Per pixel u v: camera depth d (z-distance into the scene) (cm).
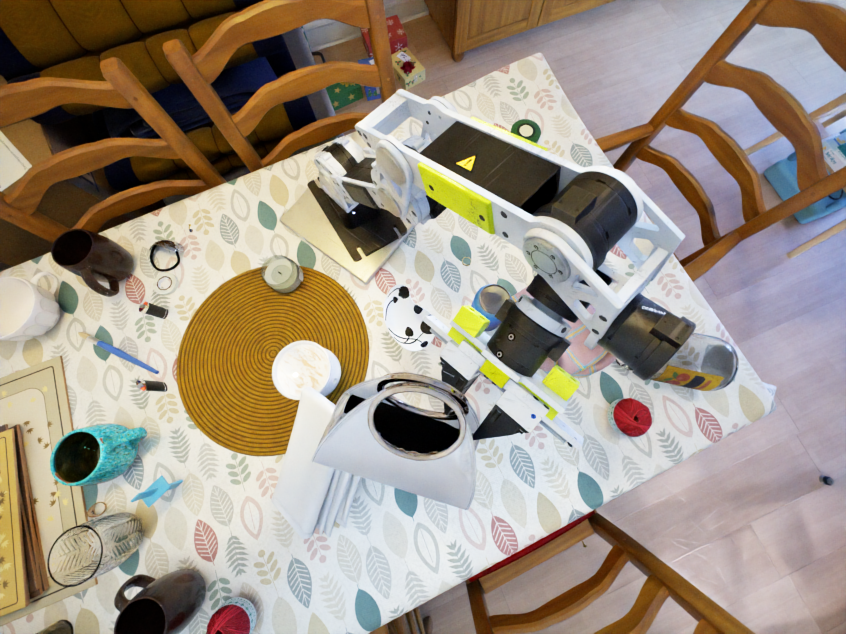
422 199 40.8
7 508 60.4
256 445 65.3
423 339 69.8
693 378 60.3
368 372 69.0
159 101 88.2
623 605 125.6
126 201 82.0
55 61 73.4
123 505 63.5
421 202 40.9
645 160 103.6
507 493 63.5
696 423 66.1
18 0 67.3
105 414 67.4
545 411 33.8
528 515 62.5
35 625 59.2
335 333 70.4
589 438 65.7
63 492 63.7
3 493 61.0
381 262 72.5
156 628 55.7
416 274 73.8
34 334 67.2
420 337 70.0
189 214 77.2
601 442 65.5
